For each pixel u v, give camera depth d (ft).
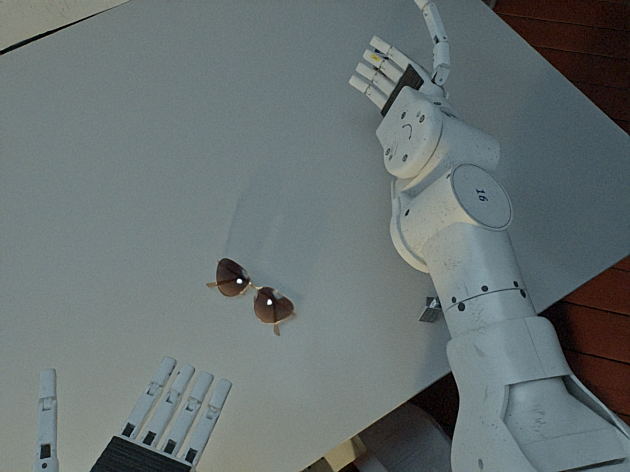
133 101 2.849
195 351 2.245
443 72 1.925
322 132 2.714
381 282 2.347
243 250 2.441
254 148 2.687
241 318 2.300
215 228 2.496
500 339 1.312
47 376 1.503
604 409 1.296
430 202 1.549
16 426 2.142
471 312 1.394
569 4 6.567
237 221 2.508
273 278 2.375
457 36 2.961
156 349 2.255
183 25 3.080
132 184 2.620
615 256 2.358
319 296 2.330
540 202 2.490
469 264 1.433
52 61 2.995
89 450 2.091
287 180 2.596
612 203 2.473
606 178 2.532
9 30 2.983
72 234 2.511
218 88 2.866
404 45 2.948
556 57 6.214
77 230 2.520
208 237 2.477
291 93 2.832
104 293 2.375
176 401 1.542
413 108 1.695
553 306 4.920
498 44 2.923
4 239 2.514
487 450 1.207
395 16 3.046
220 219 2.516
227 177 2.617
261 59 2.945
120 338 2.282
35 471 1.301
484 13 3.028
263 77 2.888
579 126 2.667
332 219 2.493
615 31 6.349
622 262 5.084
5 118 2.830
